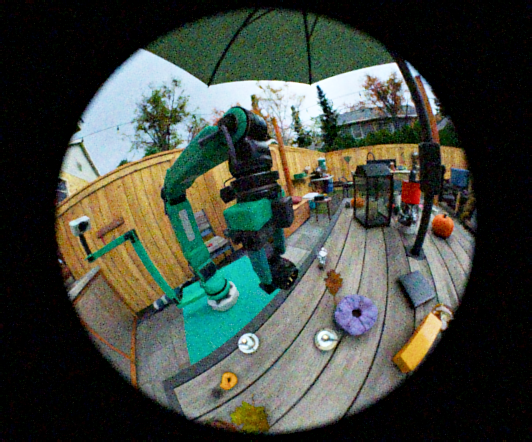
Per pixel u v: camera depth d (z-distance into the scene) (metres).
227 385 0.084
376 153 3.358
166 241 1.203
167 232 1.211
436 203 0.641
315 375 0.093
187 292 0.585
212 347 0.276
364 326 0.133
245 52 0.334
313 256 0.436
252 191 0.131
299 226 2.367
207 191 1.565
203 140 0.115
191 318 0.406
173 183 0.223
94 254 0.147
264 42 0.258
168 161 1.117
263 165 0.127
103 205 0.554
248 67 0.489
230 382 0.094
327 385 0.065
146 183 0.961
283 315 0.250
